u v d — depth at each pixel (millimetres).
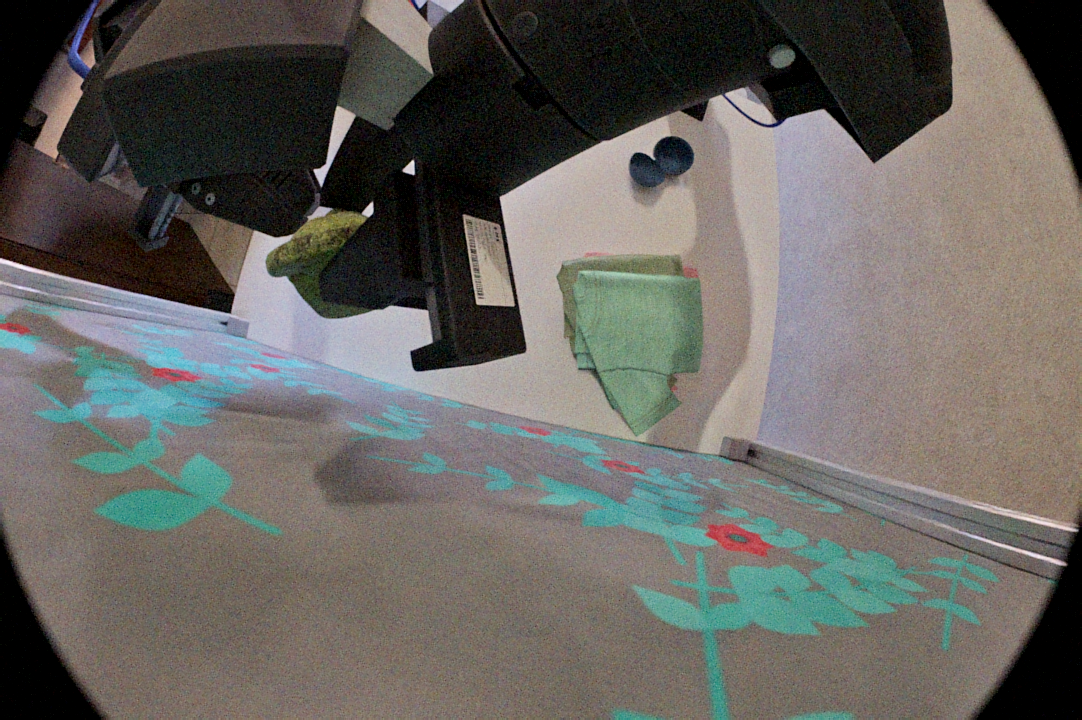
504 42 53
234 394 158
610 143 442
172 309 284
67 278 100
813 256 618
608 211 436
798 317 660
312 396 227
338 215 131
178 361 165
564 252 432
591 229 434
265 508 74
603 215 435
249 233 1160
